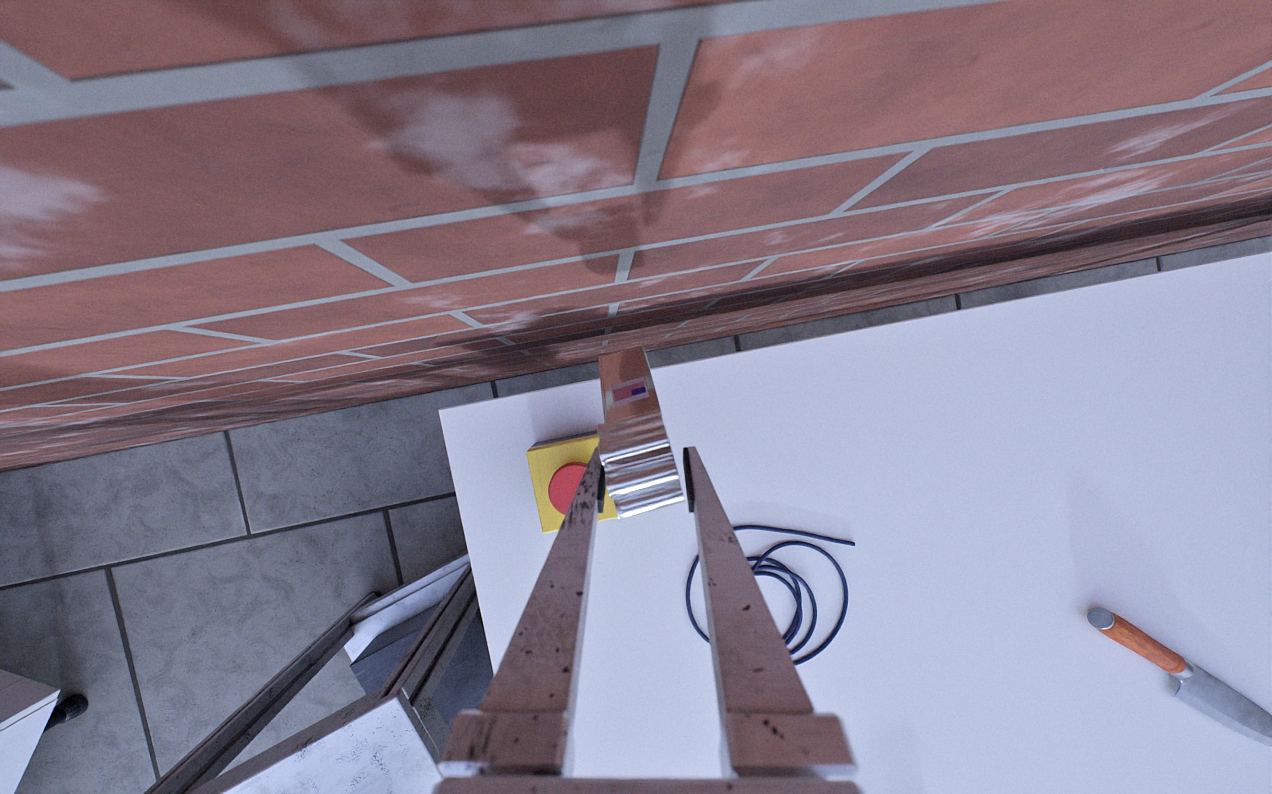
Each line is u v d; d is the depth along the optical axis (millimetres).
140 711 1057
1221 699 482
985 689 466
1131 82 158
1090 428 471
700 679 438
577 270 263
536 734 97
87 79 79
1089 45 129
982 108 156
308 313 245
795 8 94
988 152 200
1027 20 113
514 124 115
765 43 103
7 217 113
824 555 444
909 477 454
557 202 166
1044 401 466
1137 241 739
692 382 431
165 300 188
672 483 172
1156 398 478
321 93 92
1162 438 480
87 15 68
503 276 246
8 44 70
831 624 449
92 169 102
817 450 444
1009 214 338
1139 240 728
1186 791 492
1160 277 475
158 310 197
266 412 802
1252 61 160
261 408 713
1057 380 467
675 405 430
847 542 445
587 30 89
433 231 170
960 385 457
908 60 120
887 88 132
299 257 170
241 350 301
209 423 802
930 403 454
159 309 197
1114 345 472
